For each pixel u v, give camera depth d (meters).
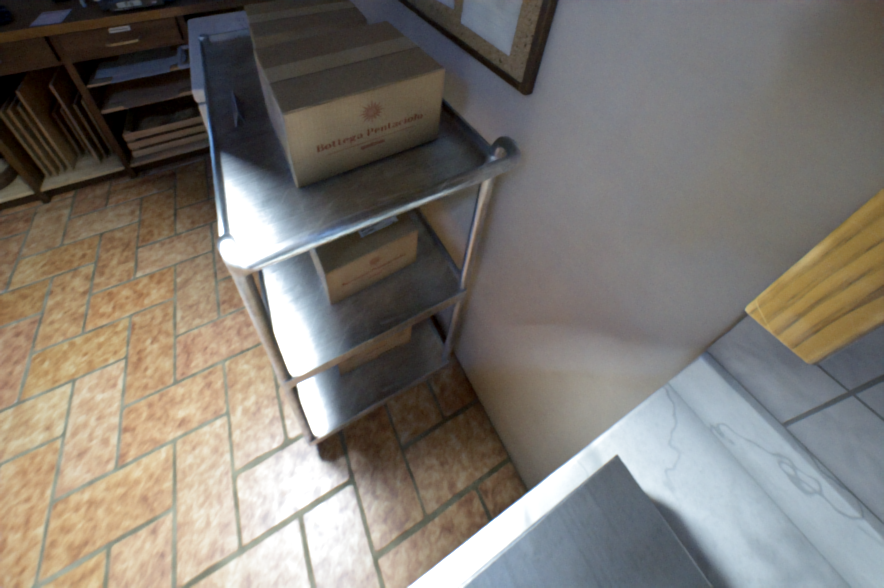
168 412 1.182
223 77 0.901
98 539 0.969
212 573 0.926
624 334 0.584
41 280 1.532
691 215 0.444
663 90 0.439
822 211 0.337
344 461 1.090
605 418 0.673
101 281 1.527
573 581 0.336
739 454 0.440
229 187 0.621
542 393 0.848
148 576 0.921
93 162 1.941
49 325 1.390
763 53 0.348
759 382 0.413
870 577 0.352
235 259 0.424
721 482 0.430
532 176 0.694
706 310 0.456
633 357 0.579
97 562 0.939
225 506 1.017
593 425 0.709
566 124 0.588
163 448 1.113
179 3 1.636
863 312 0.146
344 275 0.842
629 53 0.466
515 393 0.968
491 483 1.054
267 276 0.944
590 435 0.725
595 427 0.705
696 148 0.421
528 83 0.617
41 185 1.814
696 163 0.425
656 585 0.334
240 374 1.265
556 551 0.350
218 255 1.622
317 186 0.623
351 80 0.597
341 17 0.874
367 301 0.894
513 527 0.402
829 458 0.371
